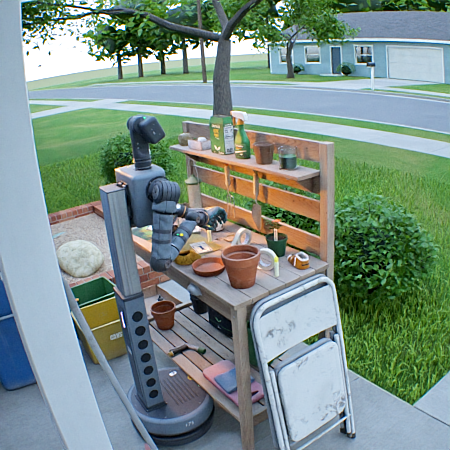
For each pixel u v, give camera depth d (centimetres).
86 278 361.3
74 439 124.0
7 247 100.4
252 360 239.7
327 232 195.7
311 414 191.4
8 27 86.5
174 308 275.5
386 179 628.9
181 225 190.3
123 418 238.2
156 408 215.3
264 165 204.5
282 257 208.8
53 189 703.8
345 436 213.9
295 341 189.9
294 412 185.7
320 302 196.0
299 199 206.9
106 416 239.7
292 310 188.5
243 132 215.4
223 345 261.0
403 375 251.1
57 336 113.7
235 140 218.3
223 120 223.8
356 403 236.2
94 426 127.3
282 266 200.4
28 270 105.0
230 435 223.2
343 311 316.7
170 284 386.0
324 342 197.6
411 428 210.8
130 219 189.1
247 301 175.9
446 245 408.6
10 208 98.7
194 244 226.9
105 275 364.7
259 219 231.8
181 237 187.0
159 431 208.6
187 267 206.3
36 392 258.4
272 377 180.4
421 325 292.5
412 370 254.0
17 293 104.5
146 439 148.6
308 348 193.4
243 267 177.5
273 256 194.2
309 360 189.1
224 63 937.5
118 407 247.0
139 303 195.8
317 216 200.2
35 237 104.2
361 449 203.6
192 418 210.4
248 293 180.6
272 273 194.9
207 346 261.4
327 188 188.6
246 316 179.9
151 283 383.1
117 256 186.1
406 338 281.3
